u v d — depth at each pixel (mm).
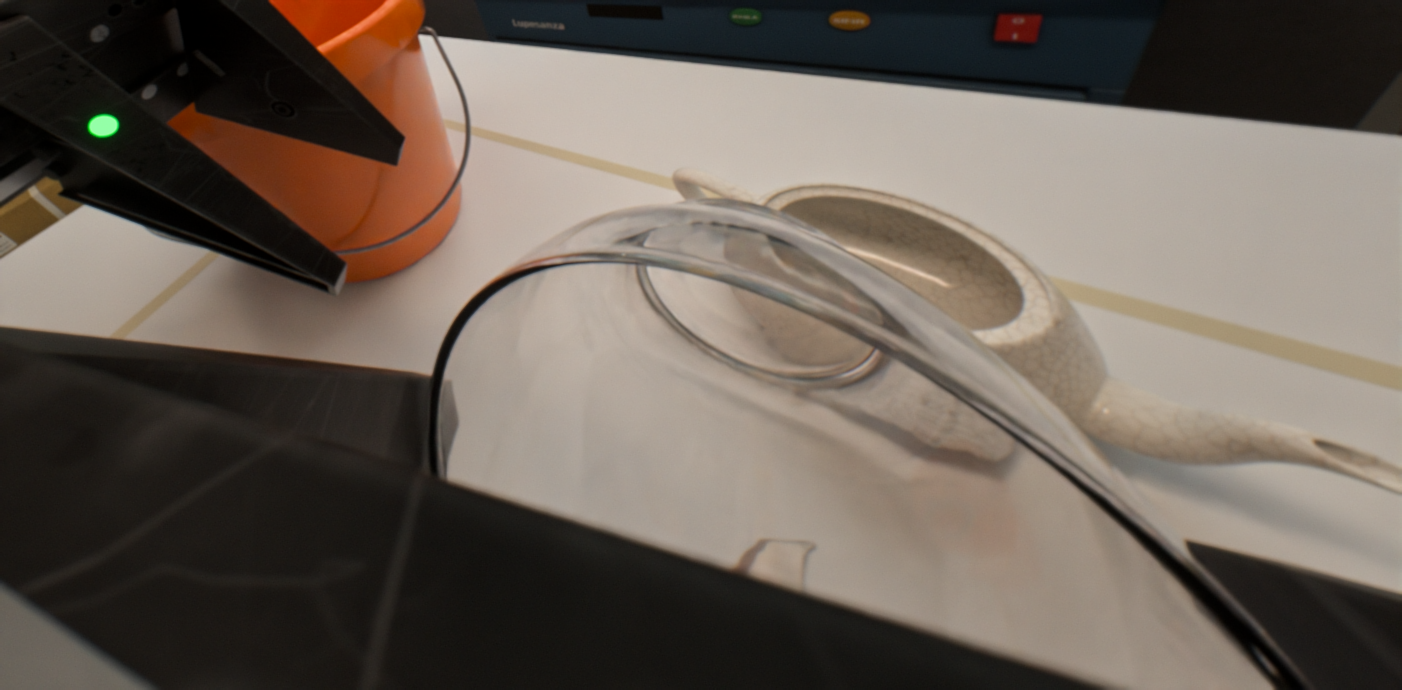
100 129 86
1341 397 187
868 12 510
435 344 304
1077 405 178
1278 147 276
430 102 342
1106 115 323
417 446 73
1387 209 237
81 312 413
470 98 559
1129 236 256
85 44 110
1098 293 237
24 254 514
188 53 146
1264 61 691
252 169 266
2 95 80
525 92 539
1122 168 289
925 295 252
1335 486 170
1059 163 302
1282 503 169
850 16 519
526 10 800
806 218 295
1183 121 305
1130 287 236
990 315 234
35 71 86
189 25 138
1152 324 221
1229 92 729
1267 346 205
